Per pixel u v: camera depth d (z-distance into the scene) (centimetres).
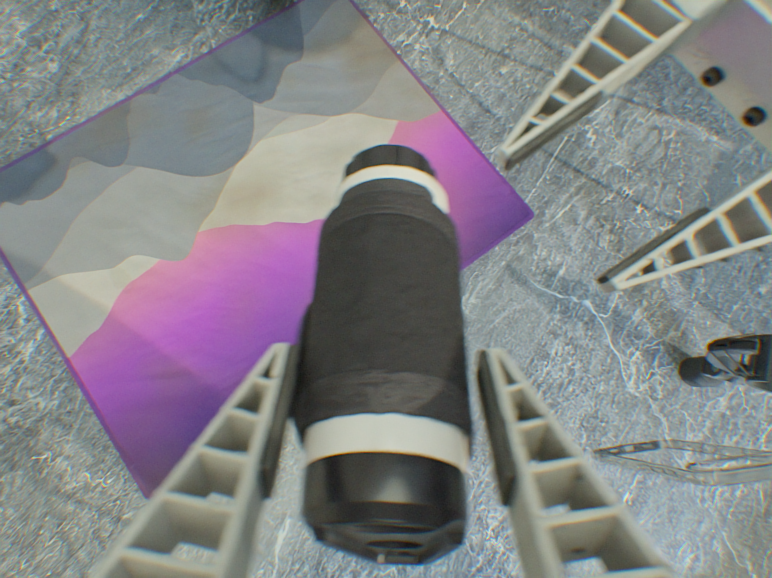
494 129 55.1
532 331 49.7
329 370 10.8
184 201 51.6
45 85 54.5
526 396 10.2
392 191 13.1
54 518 44.1
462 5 59.0
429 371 10.5
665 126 55.9
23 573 43.1
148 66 55.6
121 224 50.7
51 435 45.8
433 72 56.7
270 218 51.4
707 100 56.9
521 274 51.1
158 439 45.8
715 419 48.2
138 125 53.5
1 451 45.3
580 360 49.1
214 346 48.0
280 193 52.1
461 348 11.8
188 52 56.2
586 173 54.2
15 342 47.7
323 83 55.6
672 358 49.5
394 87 55.7
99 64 55.4
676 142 55.5
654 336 50.0
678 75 57.6
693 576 44.8
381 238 12.1
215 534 8.4
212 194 51.9
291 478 45.6
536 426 9.5
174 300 49.0
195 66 55.5
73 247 49.9
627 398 48.4
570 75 14.6
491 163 53.8
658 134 55.7
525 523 8.3
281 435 9.9
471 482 46.0
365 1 58.7
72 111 53.9
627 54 15.1
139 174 52.1
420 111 55.1
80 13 56.9
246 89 55.0
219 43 56.6
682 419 48.1
